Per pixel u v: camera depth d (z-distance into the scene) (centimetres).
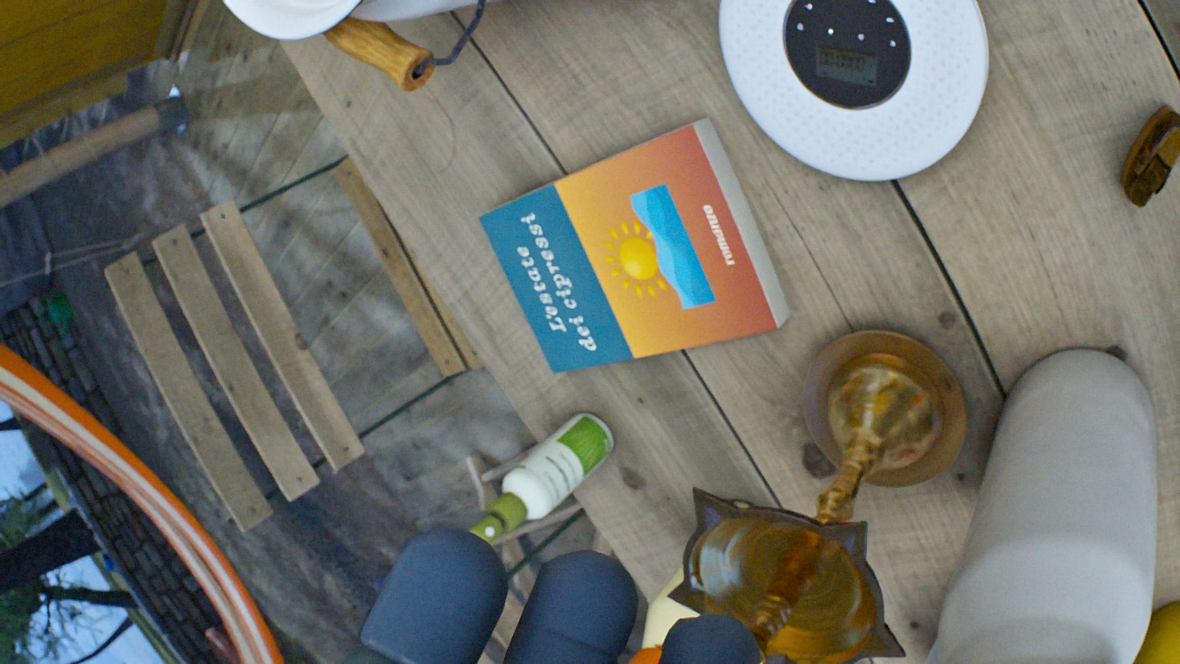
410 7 29.4
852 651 29.4
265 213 225.8
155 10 193.5
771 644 32.9
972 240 34.8
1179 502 30.4
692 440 53.4
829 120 34.4
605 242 47.4
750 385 48.2
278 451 103.2
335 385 243.8
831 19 31.8
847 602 30.4
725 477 53.1
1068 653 18.3
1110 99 26.2
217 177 236.7
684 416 52.9
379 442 242.2
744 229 41.6
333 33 34.1
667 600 45.5
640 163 43.2
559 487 53.3
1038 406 30.6
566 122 47.7
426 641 7.4
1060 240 31.4
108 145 212.8
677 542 59.3
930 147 31.8
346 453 108.8
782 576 30.5
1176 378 28.8
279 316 105.8
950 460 38.8
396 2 29.0
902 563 46.3
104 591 1055.5
